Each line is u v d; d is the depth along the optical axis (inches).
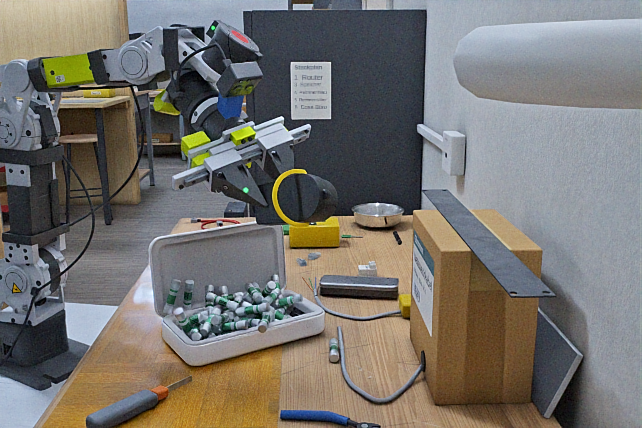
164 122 305.23
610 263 27.38
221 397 32.87
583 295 30.08
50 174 39.65
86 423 29.67
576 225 30.77
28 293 39.28
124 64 33.96
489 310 30.95
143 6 292.85
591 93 7.31
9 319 40.15
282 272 43.80
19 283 39.14
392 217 62.24
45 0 192.83
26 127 36.94
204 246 40.88
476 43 8.72
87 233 175.69
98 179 205.82
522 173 38.29
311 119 69.01
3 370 39.84
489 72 8.31
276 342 38.13
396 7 88.17
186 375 35.10
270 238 43.33
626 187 25.94
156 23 294.72
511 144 40.25
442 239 31.96
